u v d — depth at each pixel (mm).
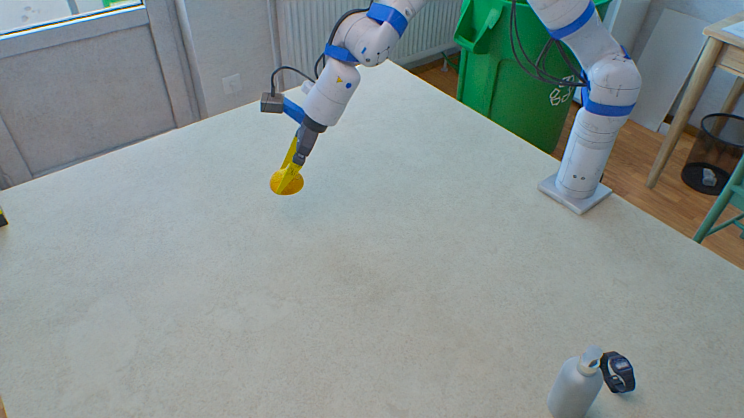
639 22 2726
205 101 2485
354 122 1507
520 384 918
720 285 1088
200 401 886
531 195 1286
